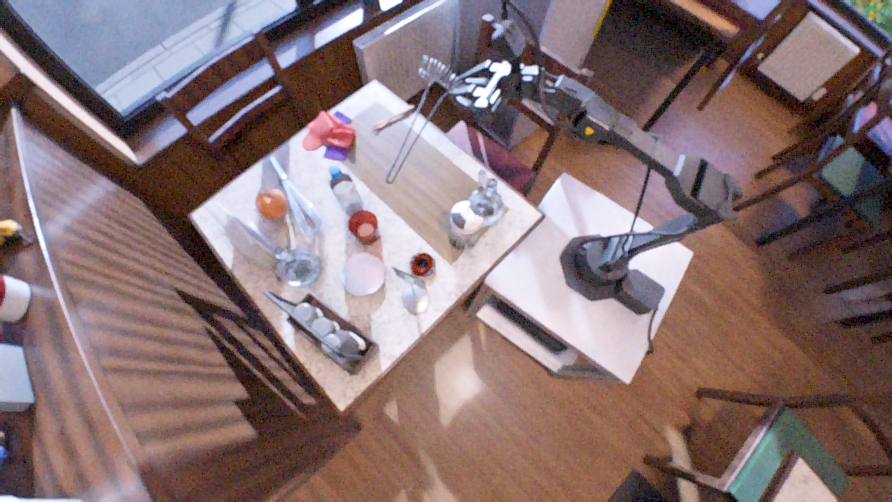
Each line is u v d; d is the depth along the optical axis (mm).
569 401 1329
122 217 851
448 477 1233
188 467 455
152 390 510
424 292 739
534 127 1765
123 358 502
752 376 1344
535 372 1372
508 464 1247
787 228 1388
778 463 827
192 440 506
